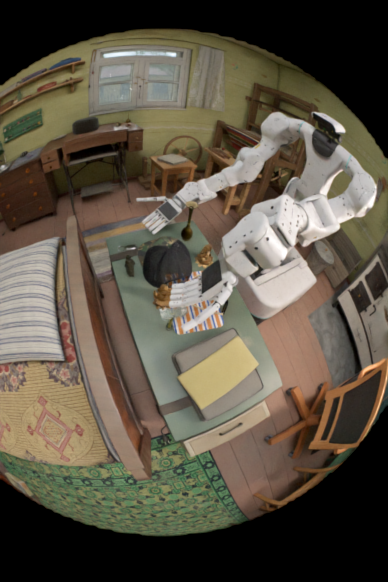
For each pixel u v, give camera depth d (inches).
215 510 14.62
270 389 21.04
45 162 42.80
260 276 37.04
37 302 18.64
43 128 42.33
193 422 19.00
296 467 19.70
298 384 37.65
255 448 28.79
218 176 30.00
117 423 13.40
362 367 31.42
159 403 20.29
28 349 16.35
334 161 13.22
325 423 17.06
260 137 55.24
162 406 20.01
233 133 57.33
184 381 20.38
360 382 13.29
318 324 47.24
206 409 18.50
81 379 18.37
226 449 29.62
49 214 66.47
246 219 14.03
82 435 14.52
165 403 20.32
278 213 12.06
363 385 11.85
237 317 26.87
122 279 29.16
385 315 22.80
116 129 44.32
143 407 35.65
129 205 69.38
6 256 21.69
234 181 29.42
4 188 43.40
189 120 61.28
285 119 15.93
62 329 21.23
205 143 74.07
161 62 30.60
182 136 62.02
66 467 23.03
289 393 35.30
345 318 48.34
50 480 17.66
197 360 21.61
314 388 36.18
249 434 31.46
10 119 28.29
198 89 44.68
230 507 14.48
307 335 45.46
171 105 53.60
